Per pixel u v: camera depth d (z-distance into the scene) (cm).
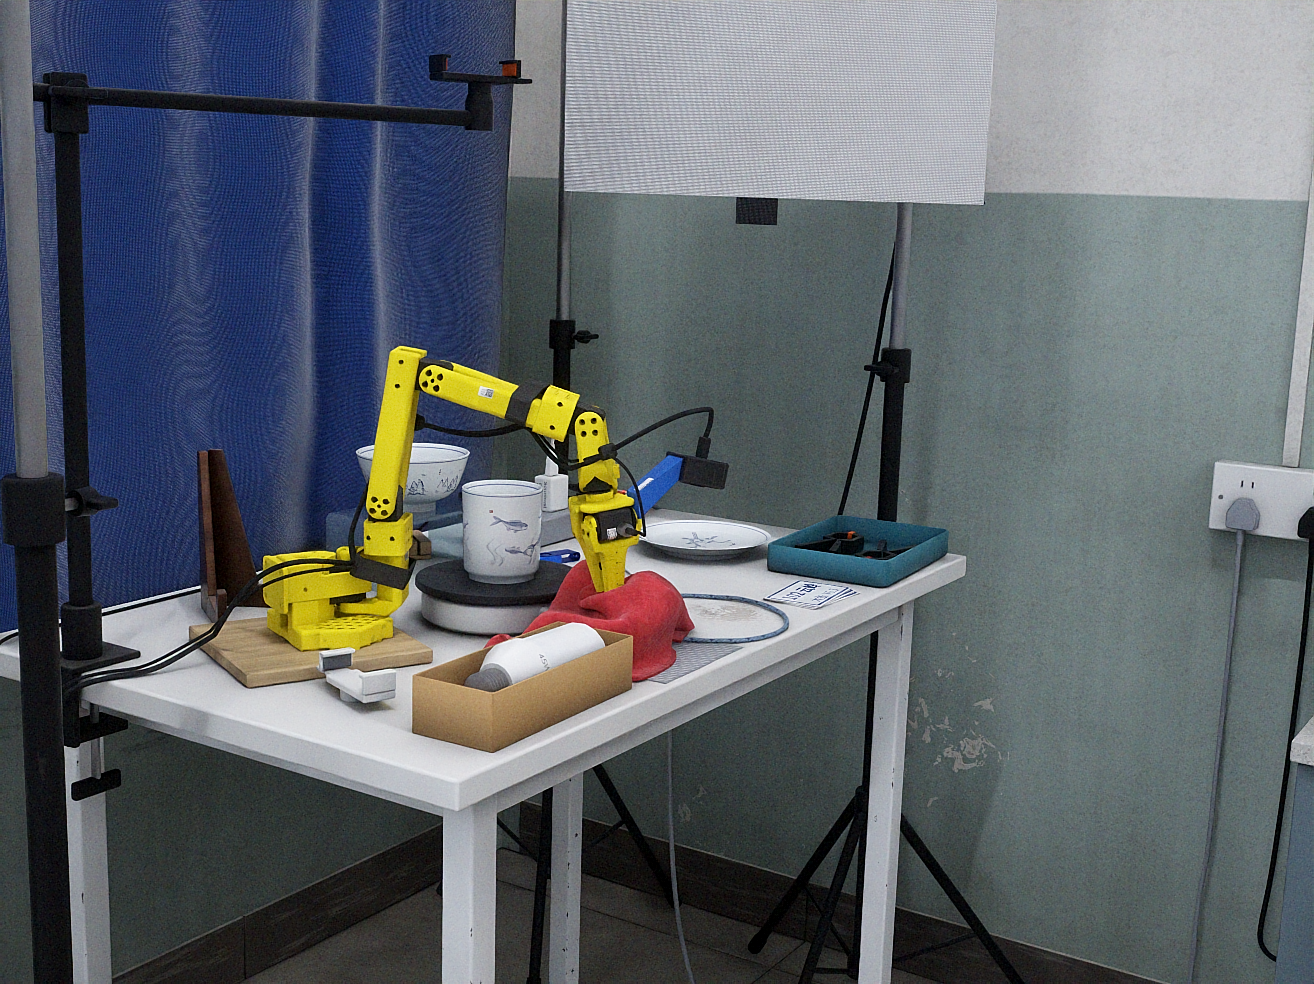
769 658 147.9
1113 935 224.9
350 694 125.7
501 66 208.3
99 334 163.7
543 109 257.8
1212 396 207.4
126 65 161.7
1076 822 225.6
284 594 135.7
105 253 162.9
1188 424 209.5
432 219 201.9
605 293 256.3
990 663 229.3
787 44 166.8
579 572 146.7
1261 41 198.3
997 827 232.2
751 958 246.3
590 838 272.7
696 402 249.9
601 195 254.1
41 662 104.3
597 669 127.7
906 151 161.3
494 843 121.8
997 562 226.6
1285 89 197.6
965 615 230.3
